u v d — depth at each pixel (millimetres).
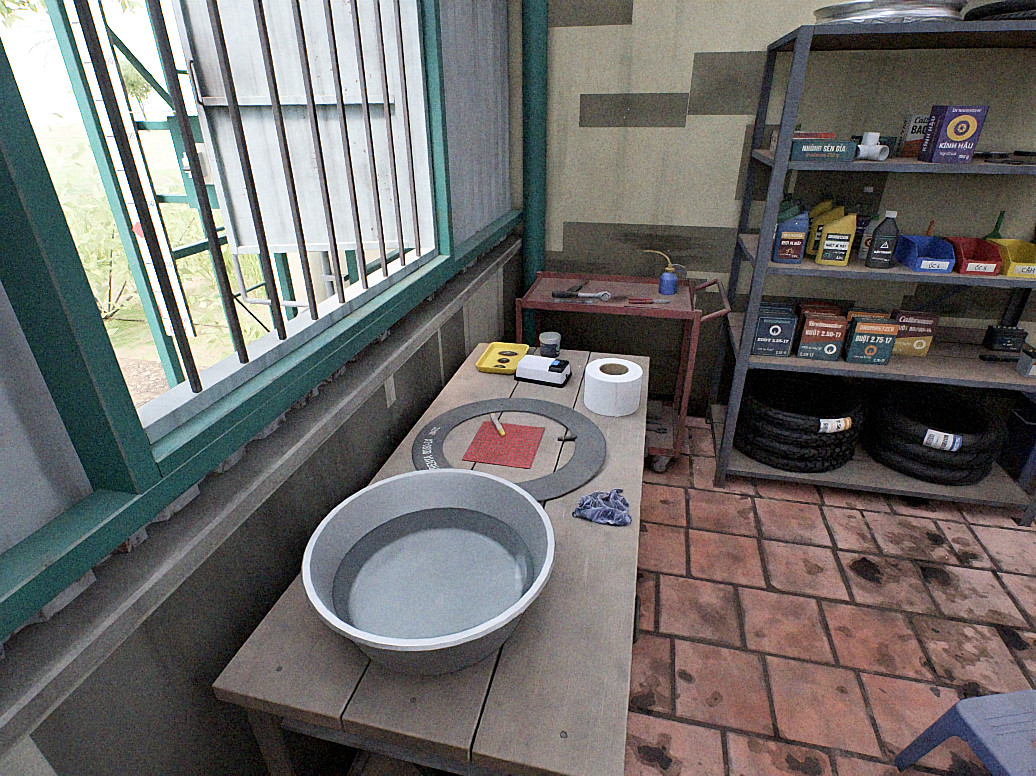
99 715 696
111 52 1729
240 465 1002
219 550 882
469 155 2087
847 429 2289
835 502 2371
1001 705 1270
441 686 797
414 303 1543
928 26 1608
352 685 799
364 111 1278
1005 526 2222
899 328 2196
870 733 1492
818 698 1584
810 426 2265
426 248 1753
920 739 1355
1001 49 2062
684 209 2579
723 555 2098
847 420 2267
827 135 2040
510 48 2446
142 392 3368
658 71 2356
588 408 1526
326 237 1720
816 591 1936
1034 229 2293
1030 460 2323
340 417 1205
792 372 2692
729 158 2441
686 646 1745
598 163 2576
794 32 1766
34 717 613
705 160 2467
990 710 1261
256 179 1622
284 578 1063
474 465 1304
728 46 2259
